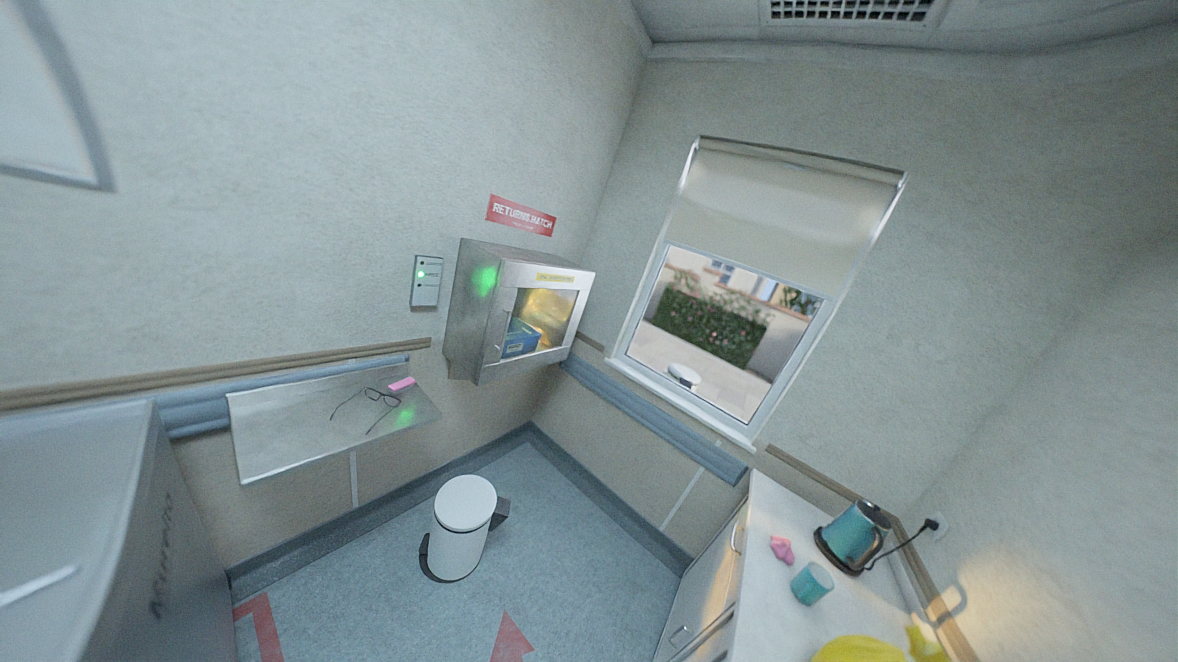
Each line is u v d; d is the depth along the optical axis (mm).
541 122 1099
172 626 397
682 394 1551
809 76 1018
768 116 1124
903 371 955
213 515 741
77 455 404
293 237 669
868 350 1016
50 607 286
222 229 554
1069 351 648
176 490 542
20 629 274
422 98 755
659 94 1378
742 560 782
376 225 815
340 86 607
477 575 1202
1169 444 459
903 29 776
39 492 357
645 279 1594
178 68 413
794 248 1167
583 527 1600
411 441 1303
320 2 508
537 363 1366
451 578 1133
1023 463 637
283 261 672
